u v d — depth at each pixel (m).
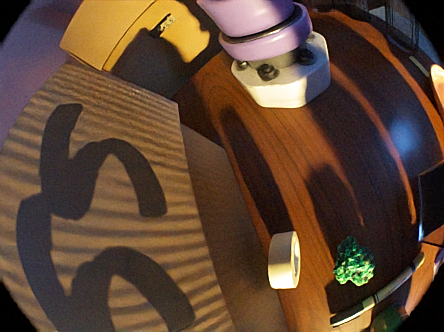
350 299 0.067
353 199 0.109
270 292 0.112
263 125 0.199
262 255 0.144
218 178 0.161
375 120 0.105
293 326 0.088
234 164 0.211
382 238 0.073
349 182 0.116
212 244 0.098
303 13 0.085
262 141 0.194
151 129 0.092
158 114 0.106
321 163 0.141
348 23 0.126
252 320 0.072
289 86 0.141
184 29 0.407
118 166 0.062
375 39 0.092
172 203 0.075
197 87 0.329
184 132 0.154
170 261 0.055
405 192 0.066
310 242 0.124
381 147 0.097
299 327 0.083
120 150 0.067
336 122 0.138
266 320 0.080
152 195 0.068
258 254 0.138
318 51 0.122
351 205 0.109
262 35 0.106
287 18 0.095
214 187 0.144
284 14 0.086
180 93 0.371
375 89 0.105
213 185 0.145
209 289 0.057
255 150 0.197
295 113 0.174
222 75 0.287
